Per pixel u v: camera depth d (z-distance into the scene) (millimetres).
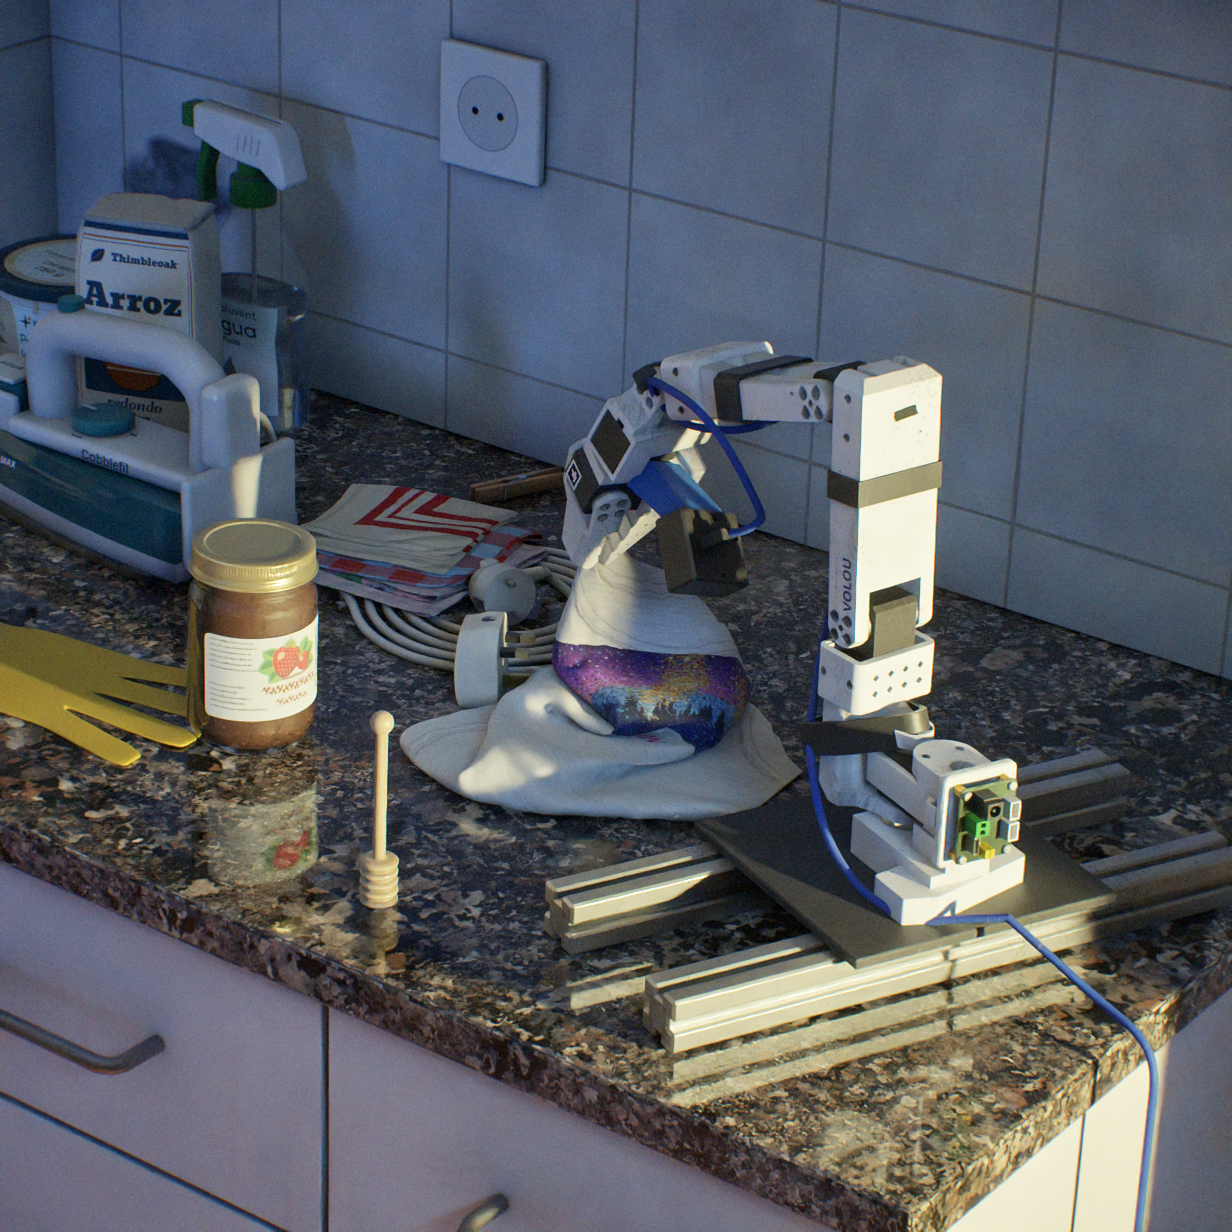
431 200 2364
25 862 1901
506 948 1794
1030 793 1901
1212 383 2046
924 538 1774
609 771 1960
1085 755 1944
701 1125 1657
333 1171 1861
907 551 1769
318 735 2003
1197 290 2032
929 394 1744
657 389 1856
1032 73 2051
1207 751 2024
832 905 1770
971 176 2099
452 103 2312
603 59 2237
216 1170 1921
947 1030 1736
